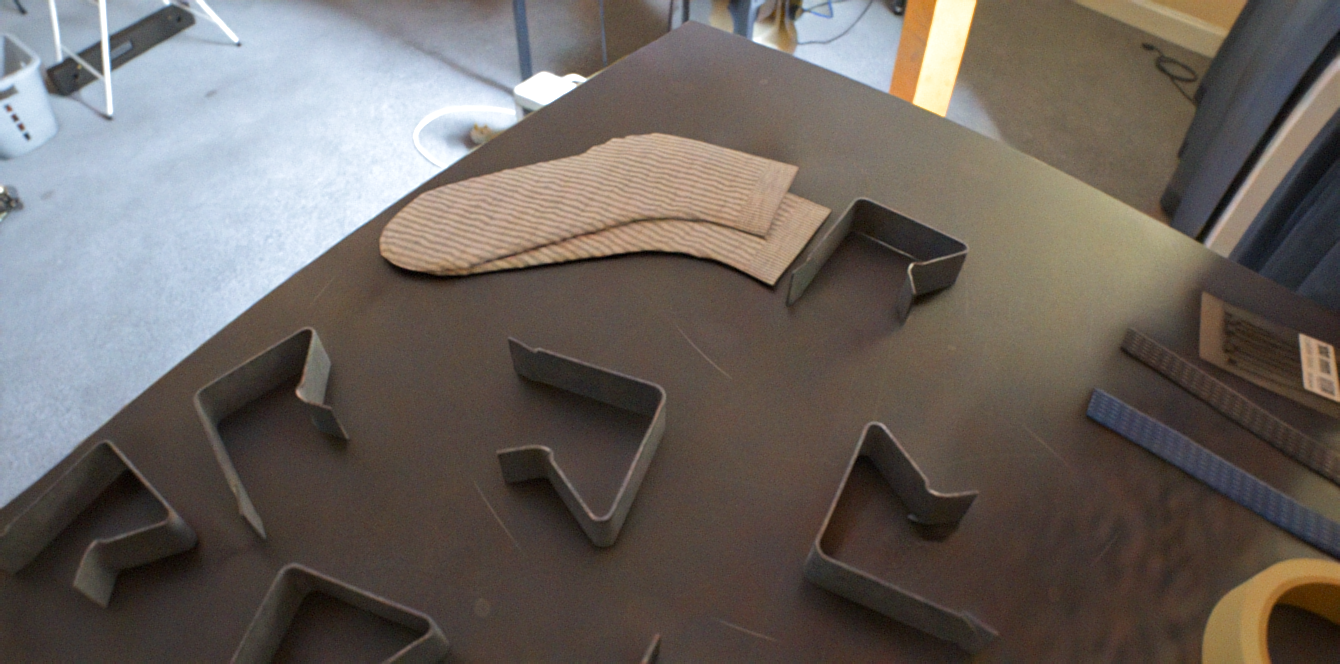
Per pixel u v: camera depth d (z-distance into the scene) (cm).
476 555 28.2
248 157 192.8
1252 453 30.1
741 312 36.2
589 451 31.3
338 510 29.4
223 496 29.7
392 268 38.4
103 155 199.6
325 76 219.8
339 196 179.3
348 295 37.2
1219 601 25.6
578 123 46.6
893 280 37.5
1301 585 23.8
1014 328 35.4
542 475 30.3
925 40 143.2
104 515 28.8
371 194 179.3
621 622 26.5
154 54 243.1
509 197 40.6
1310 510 27.9
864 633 26.0
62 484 27.4
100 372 143.7
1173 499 28.8
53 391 140.3
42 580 26.6
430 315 36.2
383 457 31.1
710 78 50.1
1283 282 58.2
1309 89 97.2
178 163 193.4
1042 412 32.1
